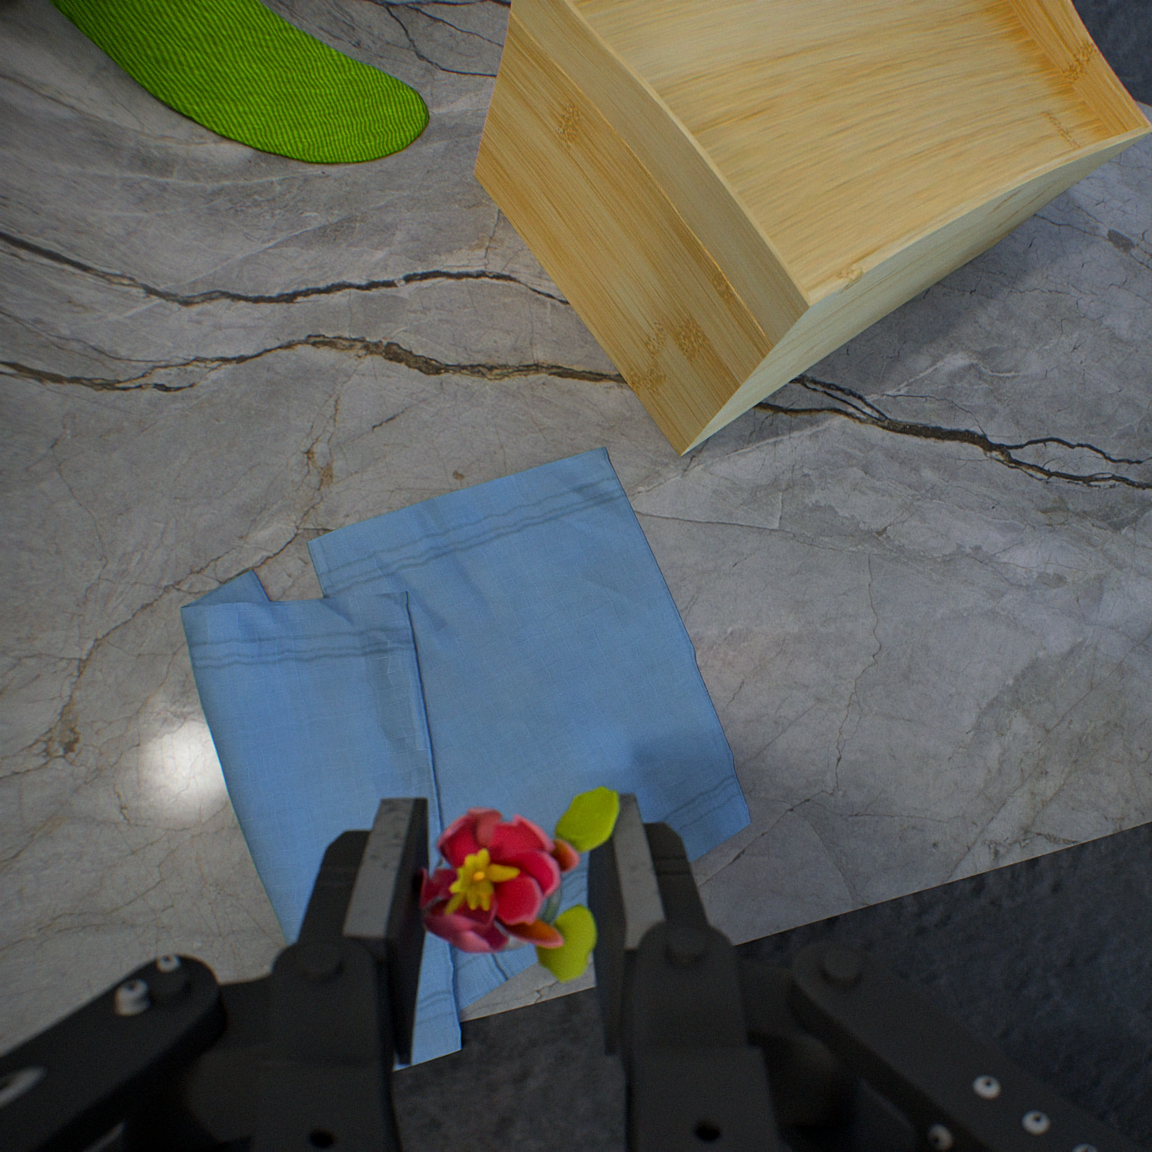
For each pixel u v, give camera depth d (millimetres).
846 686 423
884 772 428
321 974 84
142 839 293
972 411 469
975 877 445
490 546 358
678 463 398
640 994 91
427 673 344
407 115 353
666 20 275
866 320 406
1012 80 342
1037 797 465
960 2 337
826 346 393
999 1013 444
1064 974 463
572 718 362
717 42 282
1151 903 493
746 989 101
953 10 334
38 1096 64
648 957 96
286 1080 64
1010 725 462
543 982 354
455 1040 328
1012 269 491
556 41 253
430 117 361
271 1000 79
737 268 274
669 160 262
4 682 278
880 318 444
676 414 372
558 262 364
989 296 482
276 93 330
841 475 432
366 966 88
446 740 345
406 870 108
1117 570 502
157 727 301
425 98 360
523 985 351
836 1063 95
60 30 311
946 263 406
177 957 80
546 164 316
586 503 376
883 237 301
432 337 358
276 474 328
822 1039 93
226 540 319
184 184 315
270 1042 73
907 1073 84
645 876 114
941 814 439
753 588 408
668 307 321
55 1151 62
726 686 398
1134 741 496
